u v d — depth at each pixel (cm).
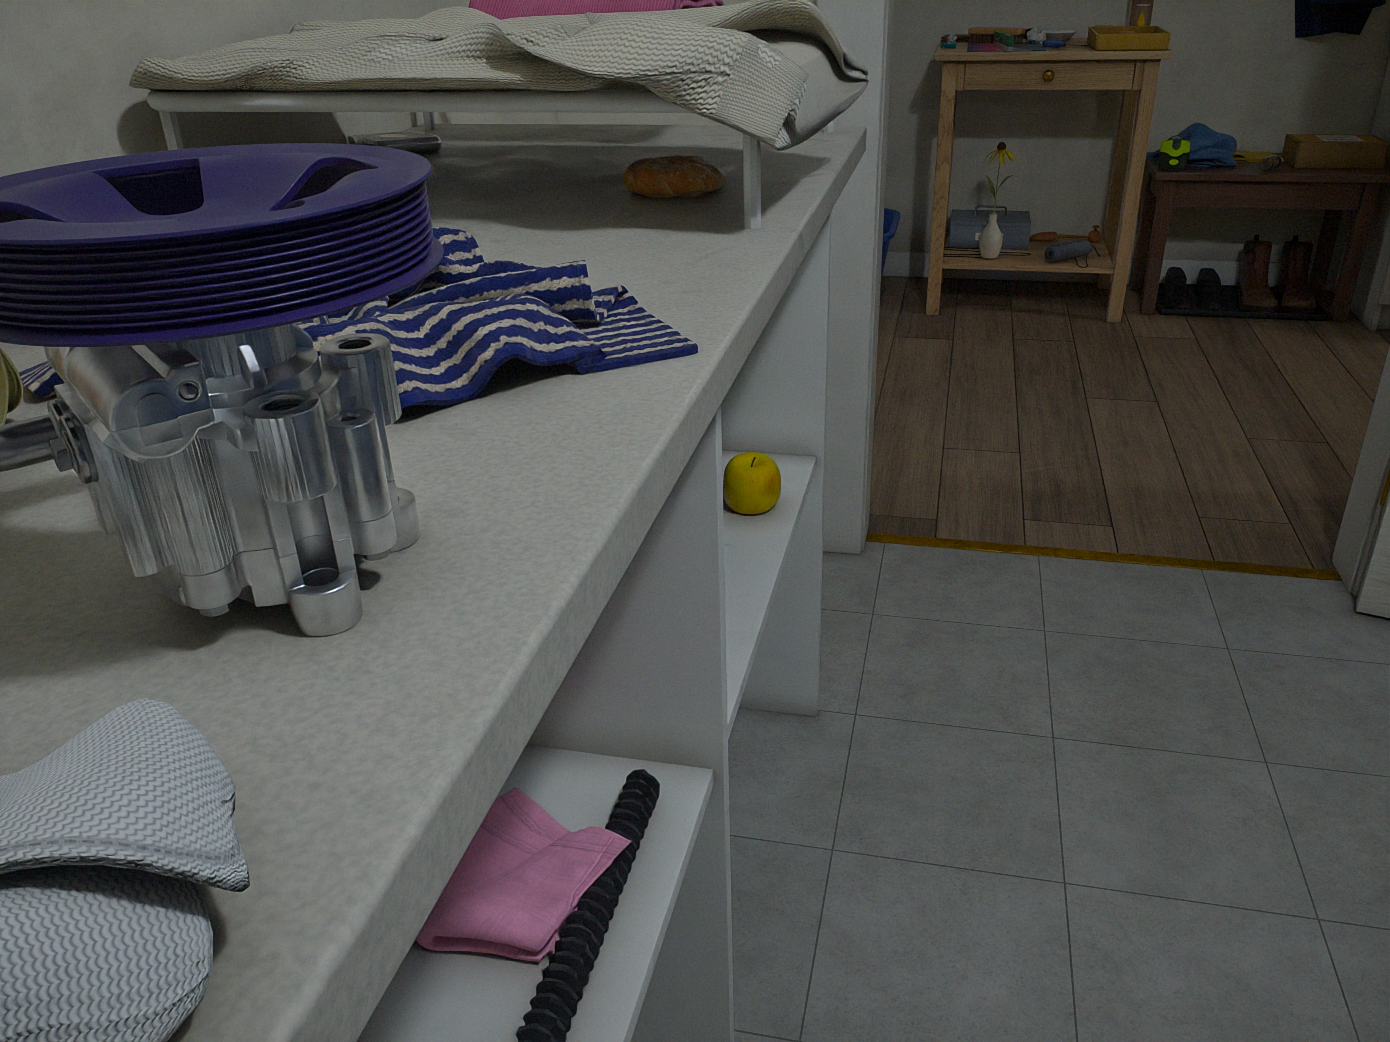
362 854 28.5
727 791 100.0
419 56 89.5
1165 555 220.1
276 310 30.9
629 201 100.3
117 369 32.5
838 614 204.2
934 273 357.0
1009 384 305.9
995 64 325.9
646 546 88.6
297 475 34.8
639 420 54.0
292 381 36.5
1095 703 178.5
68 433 33.3
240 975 25.2
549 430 53.2
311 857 28.5
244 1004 24.5
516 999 76.9
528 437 52.5
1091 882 145.0
